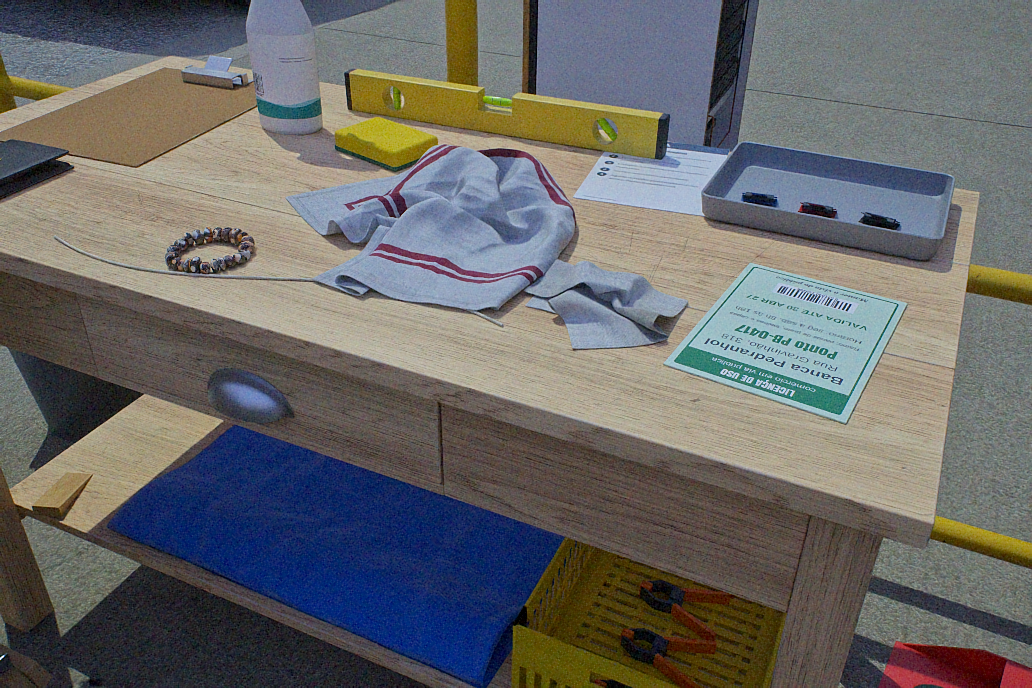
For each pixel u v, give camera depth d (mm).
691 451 666
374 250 902
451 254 899
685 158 1141
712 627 1152
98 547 1567
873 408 712
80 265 893
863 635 1427
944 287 873
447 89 1204
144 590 1488
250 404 871
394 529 1289
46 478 1383
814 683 757
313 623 1159
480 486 823
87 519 1311
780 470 649
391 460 855
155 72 1404
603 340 787
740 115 2993
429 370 749
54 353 1016
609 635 1147
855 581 688
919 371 755
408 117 1249
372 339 787
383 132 1138
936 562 1557
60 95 1316
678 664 1105
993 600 1490
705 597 1179
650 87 2522
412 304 837
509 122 1191
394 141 1113
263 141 1177
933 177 1035
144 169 1095
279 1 1115
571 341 783
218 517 1263
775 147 1096
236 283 867
